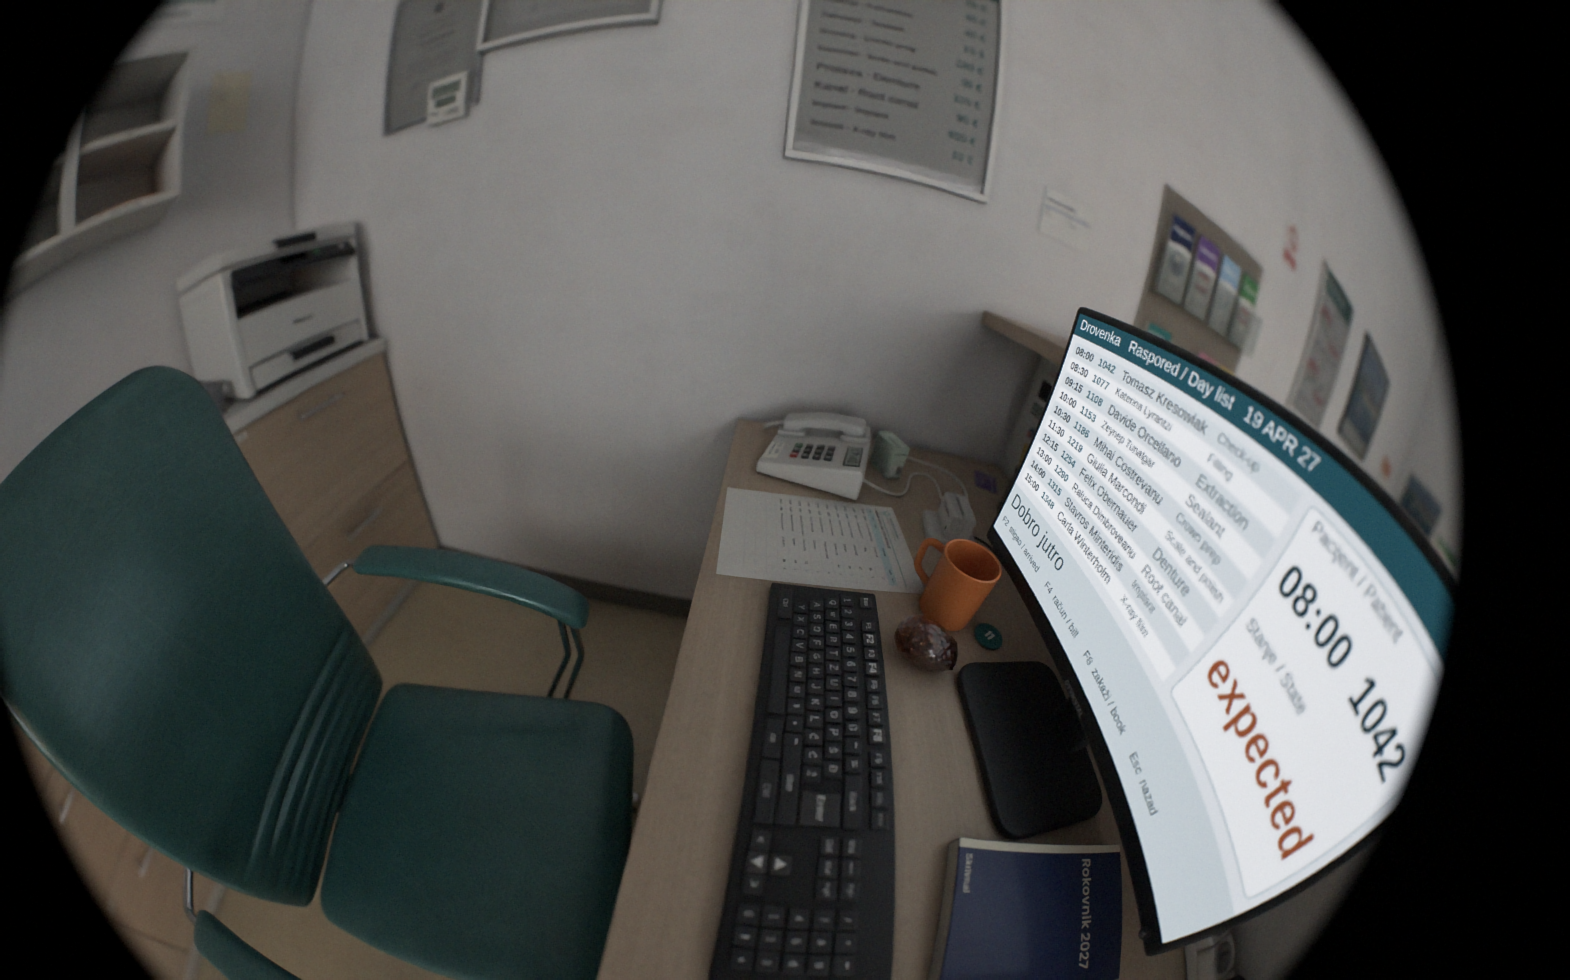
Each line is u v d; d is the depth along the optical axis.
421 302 0.907
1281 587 0.109
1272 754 0.077
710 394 0.969
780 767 0.330
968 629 0.493
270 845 0.218
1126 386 0.278
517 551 1.367
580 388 1.002
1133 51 0.290
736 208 0.733
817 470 0.718
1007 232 0.656
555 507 1.228
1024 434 0.780
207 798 0.158
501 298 0.889
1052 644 0.351
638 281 0.842
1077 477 0.349
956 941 0.182
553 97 0.615
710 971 0.184
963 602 0.456
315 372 0.741
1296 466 0.103
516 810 0.477
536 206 0.761
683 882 0.250
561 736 0.597
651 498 1.158
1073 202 0.574
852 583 0.555
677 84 0.594
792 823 0.283
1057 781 0.295
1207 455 0.187
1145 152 0.438
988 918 0.192
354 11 0.369
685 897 0.240
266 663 0.323
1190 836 0.113
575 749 0.583
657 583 1.343
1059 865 0.215
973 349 0.811
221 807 0.172
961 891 0.218
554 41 0.534
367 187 0.719
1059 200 0.582
